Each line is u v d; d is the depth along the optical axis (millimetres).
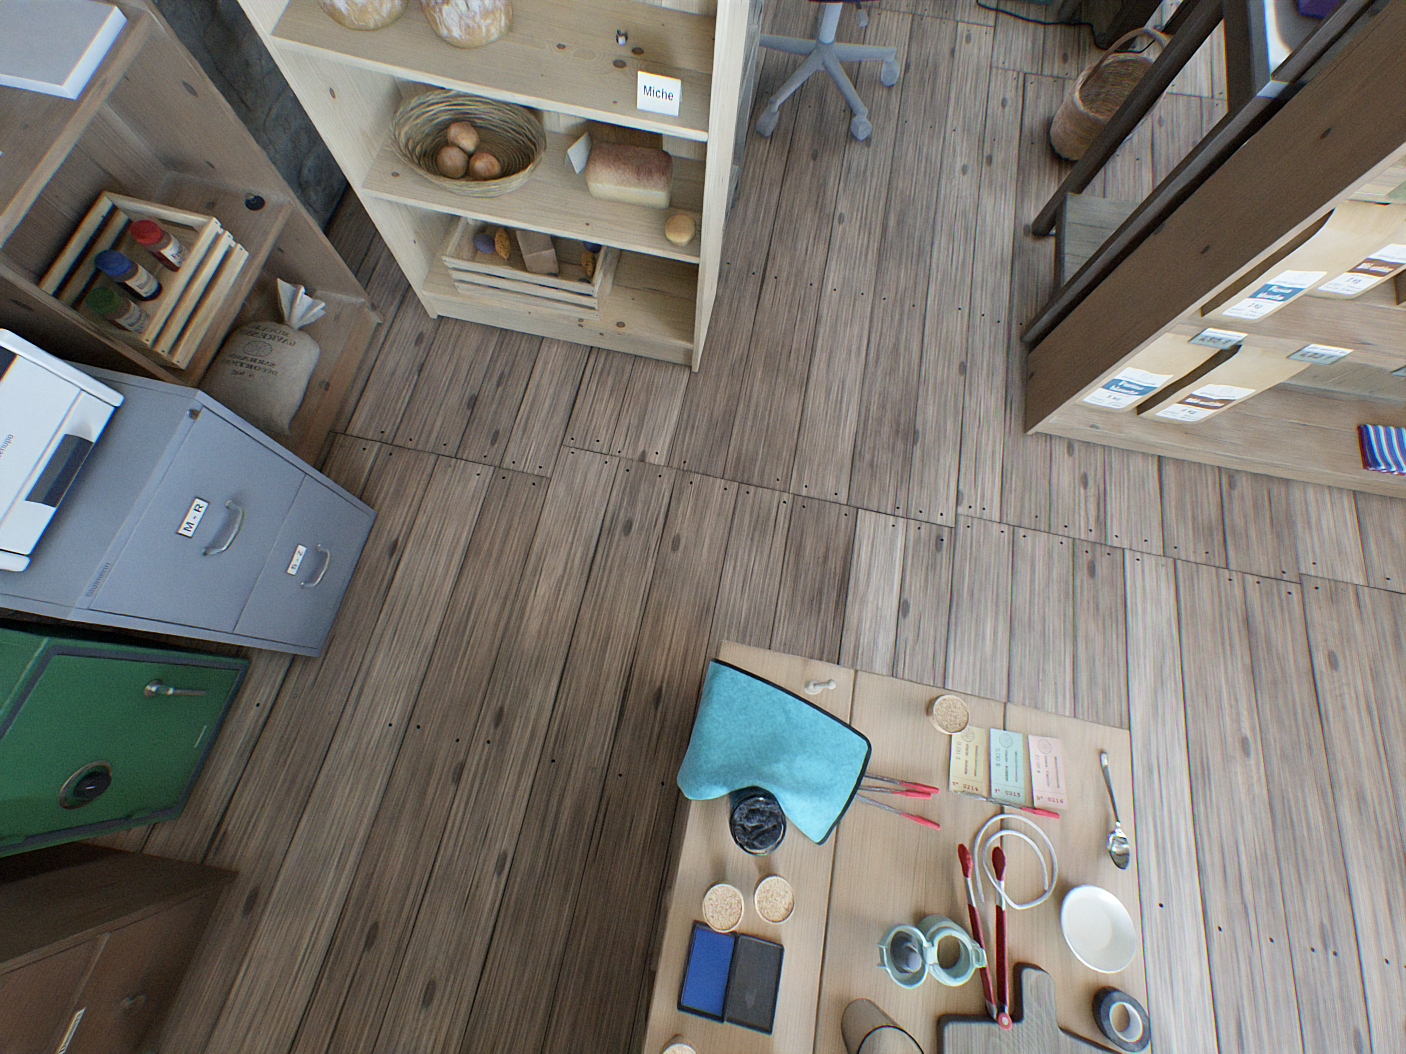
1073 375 1775
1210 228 1379
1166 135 2427
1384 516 1937
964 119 2428
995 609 1797
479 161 1515
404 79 1599
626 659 1712
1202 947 1544
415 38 1242
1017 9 2630
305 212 1607
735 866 735
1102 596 1822
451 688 1670
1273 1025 1501
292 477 1430
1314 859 1618
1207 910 1571
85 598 1024
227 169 1511
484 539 1807
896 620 1776
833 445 1949
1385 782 1686
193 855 1526
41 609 1008
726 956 693
